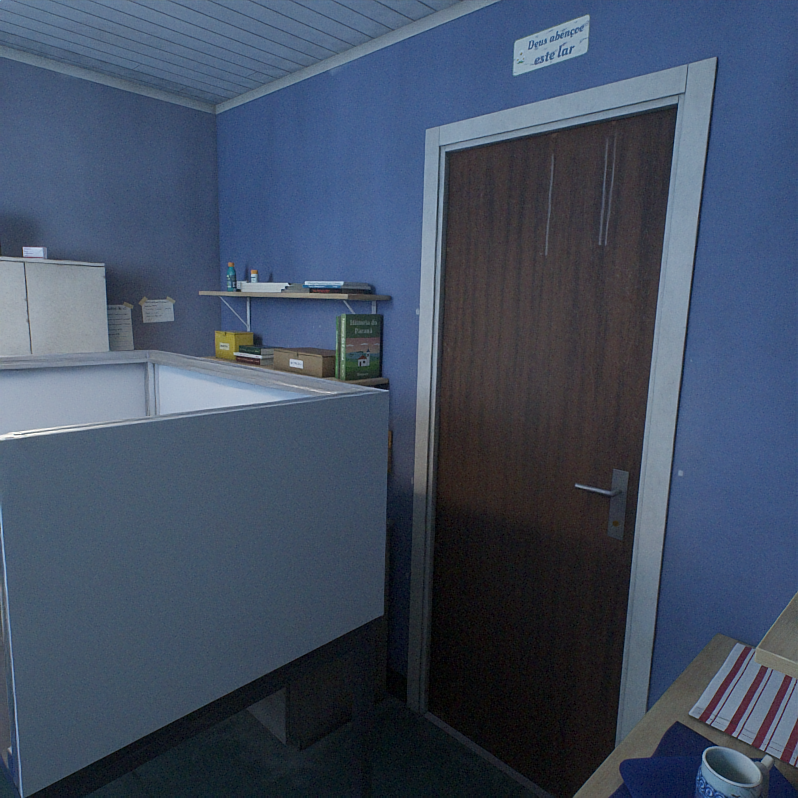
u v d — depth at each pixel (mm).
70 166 2517
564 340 1743
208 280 3018
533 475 1864
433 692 2279
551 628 1873
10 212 2391
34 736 924
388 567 2293
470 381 2005
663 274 1505
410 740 2168
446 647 2207
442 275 2031
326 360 2209
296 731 2069
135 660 1025
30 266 2290
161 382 2228
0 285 2230
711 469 1469
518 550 1933
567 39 1624
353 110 2242
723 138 1383
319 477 1269
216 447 1081
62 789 972
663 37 1454
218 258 3040
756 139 1337
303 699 2072
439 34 1926
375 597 1451
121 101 2623
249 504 1149
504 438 1929
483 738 2121
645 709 1642
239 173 2836
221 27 2078
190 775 1988
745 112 1347
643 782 950
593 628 1769
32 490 874
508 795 1942
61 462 897
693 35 1407
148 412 2240
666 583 1577
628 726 1683
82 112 2523
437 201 1990
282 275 2671
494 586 2018
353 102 2238
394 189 2133
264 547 1189
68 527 917
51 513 896
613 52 1541
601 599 1741
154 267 2818
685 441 1506
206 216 2965
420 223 2061
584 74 1600
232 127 2839
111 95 2592
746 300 1380
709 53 1387
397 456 2257
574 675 1832
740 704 1197
